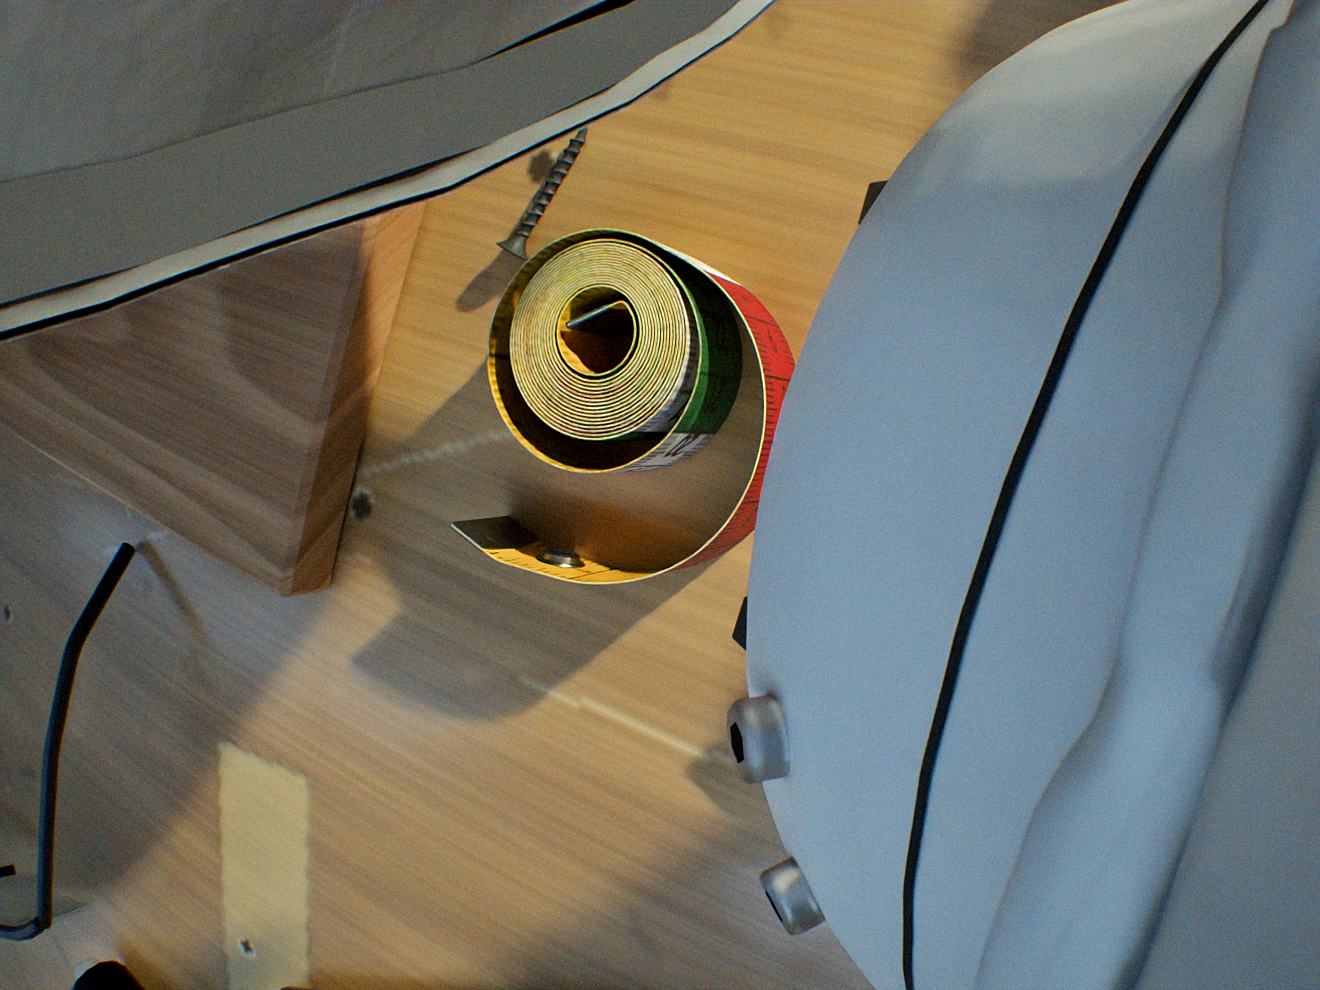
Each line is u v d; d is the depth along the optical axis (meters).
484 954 0.239
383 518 0.242
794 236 0.200
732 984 0.213
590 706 0.223
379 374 0.241
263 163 0.077
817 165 0.197
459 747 0.237
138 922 0.298
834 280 0.065
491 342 0.203
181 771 0.280
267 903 0.269
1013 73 0.057
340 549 0.248
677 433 0.191
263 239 0.073
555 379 0.198
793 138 0.199
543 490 0.225
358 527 0.246
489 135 0.098
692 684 0.213
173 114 0.069
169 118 0.069
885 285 0.056
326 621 0.252
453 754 0.238
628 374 0.191
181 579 0.274
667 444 0.192
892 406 0.051
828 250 0.197
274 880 0.267
